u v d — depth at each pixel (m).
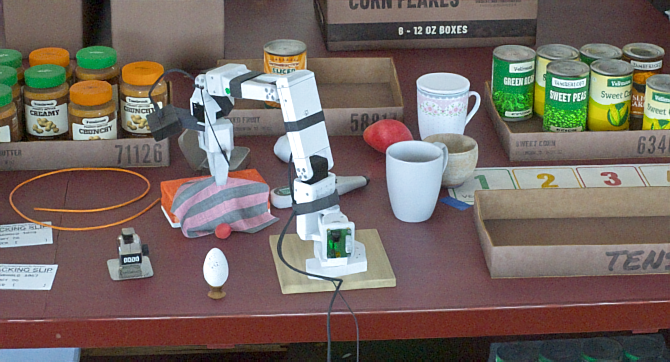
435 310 2.110
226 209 2.308
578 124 2.626
